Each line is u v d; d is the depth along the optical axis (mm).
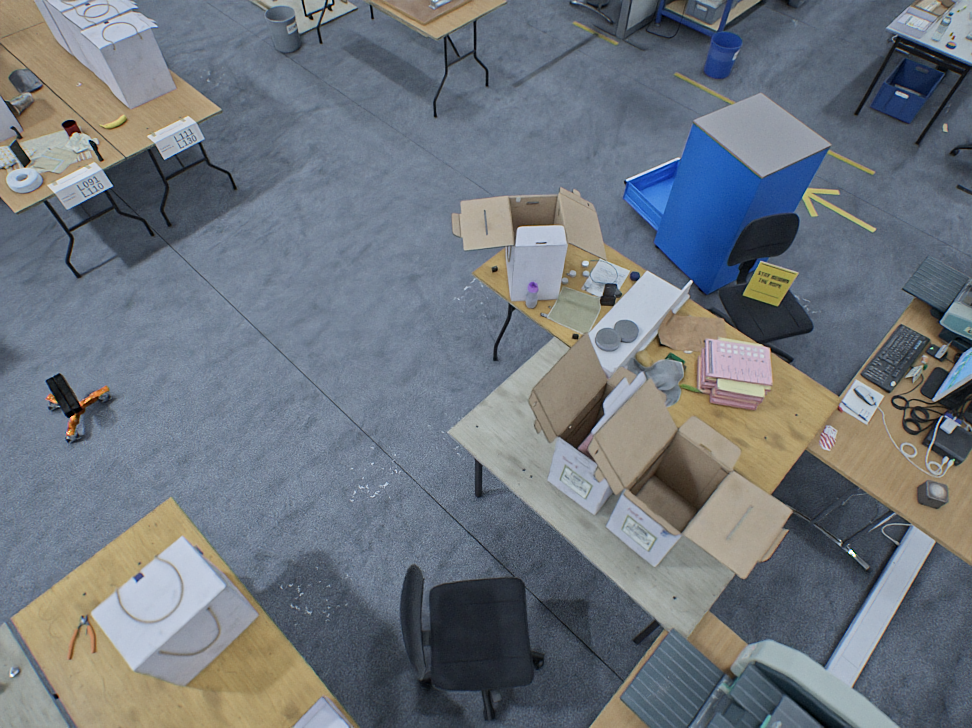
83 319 4189
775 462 2892
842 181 5101
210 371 3991
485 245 3034
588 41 6120
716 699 2300
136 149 4035
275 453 3695
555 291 3329
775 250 3759
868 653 3131
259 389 3928
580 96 5642
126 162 5036
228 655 2404
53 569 3309
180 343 4102
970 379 2837
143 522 2676
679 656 2378
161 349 4073
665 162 5180
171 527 2667
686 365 3172
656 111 5547
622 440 2343
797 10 6524
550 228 3025
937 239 4768
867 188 5062
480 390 3959
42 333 4121
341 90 5612
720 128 3762
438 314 4277
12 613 3187
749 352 3027
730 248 4023
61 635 2429
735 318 3763
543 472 2840
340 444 3736
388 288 4391
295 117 5391
